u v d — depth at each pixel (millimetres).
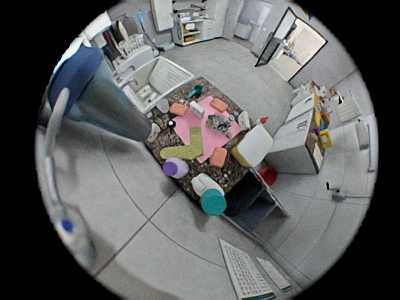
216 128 490
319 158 593
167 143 463
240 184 968
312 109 807
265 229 655
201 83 534
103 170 116
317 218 295
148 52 729
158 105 448
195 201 433
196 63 1663
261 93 1658
